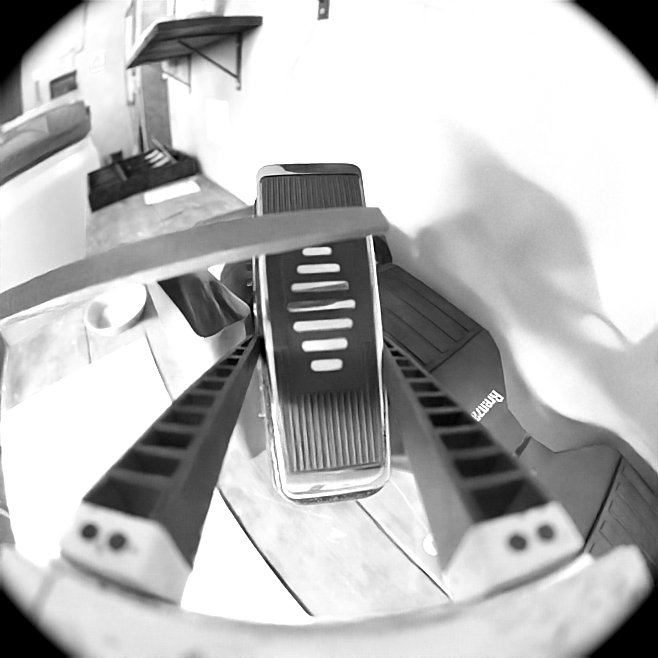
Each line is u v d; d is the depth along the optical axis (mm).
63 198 903
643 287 159
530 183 213
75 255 1078
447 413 81
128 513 54
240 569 215
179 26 271
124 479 50
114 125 1962
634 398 189
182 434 69
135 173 748
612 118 119
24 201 724
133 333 399
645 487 149
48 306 70
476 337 273
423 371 107
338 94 328
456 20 165
